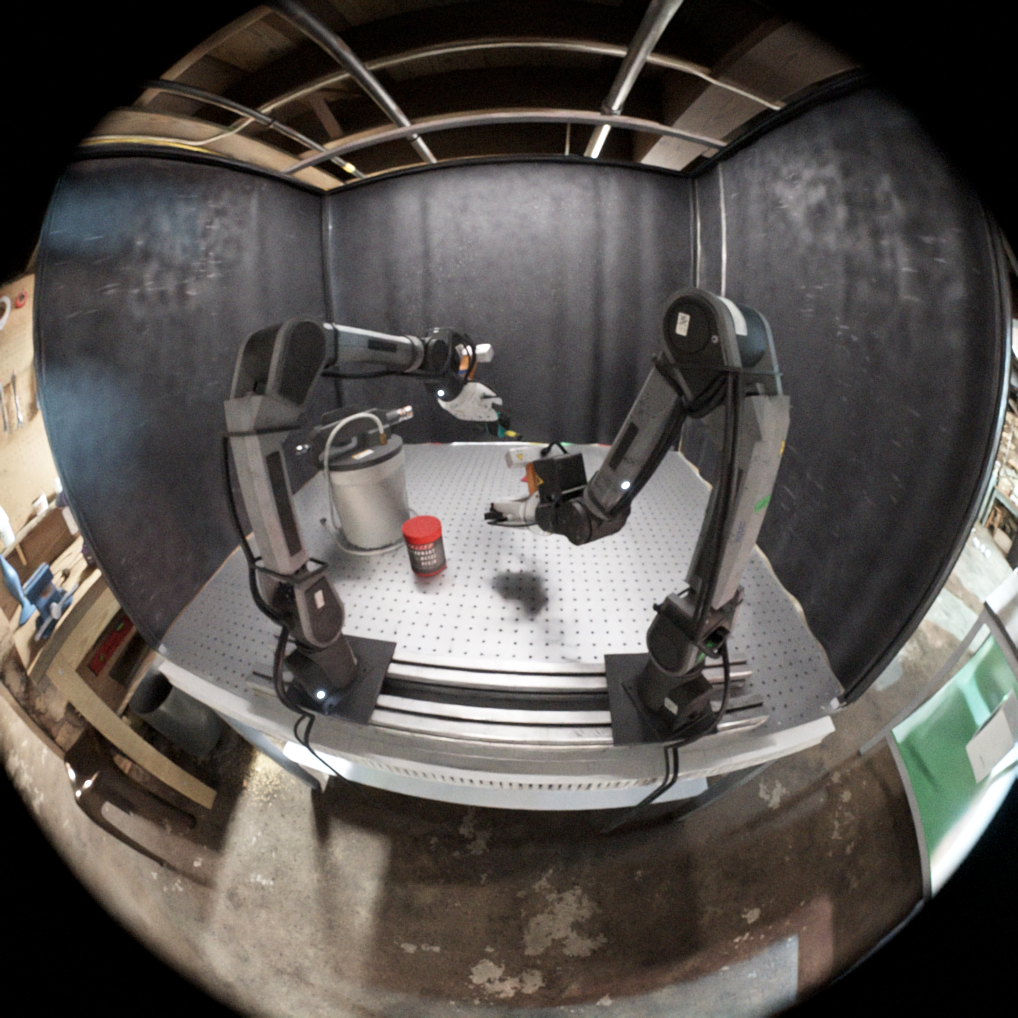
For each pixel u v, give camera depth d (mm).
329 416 610
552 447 569
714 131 509
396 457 687
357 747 367
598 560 699
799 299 458
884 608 301
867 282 264
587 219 850
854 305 312
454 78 514
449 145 933
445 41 251
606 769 347
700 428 1045
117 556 360
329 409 1162
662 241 855
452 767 356
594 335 1060
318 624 327
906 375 242
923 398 218
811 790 677
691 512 849
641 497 920
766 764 460
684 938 370
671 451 1217
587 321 1036
